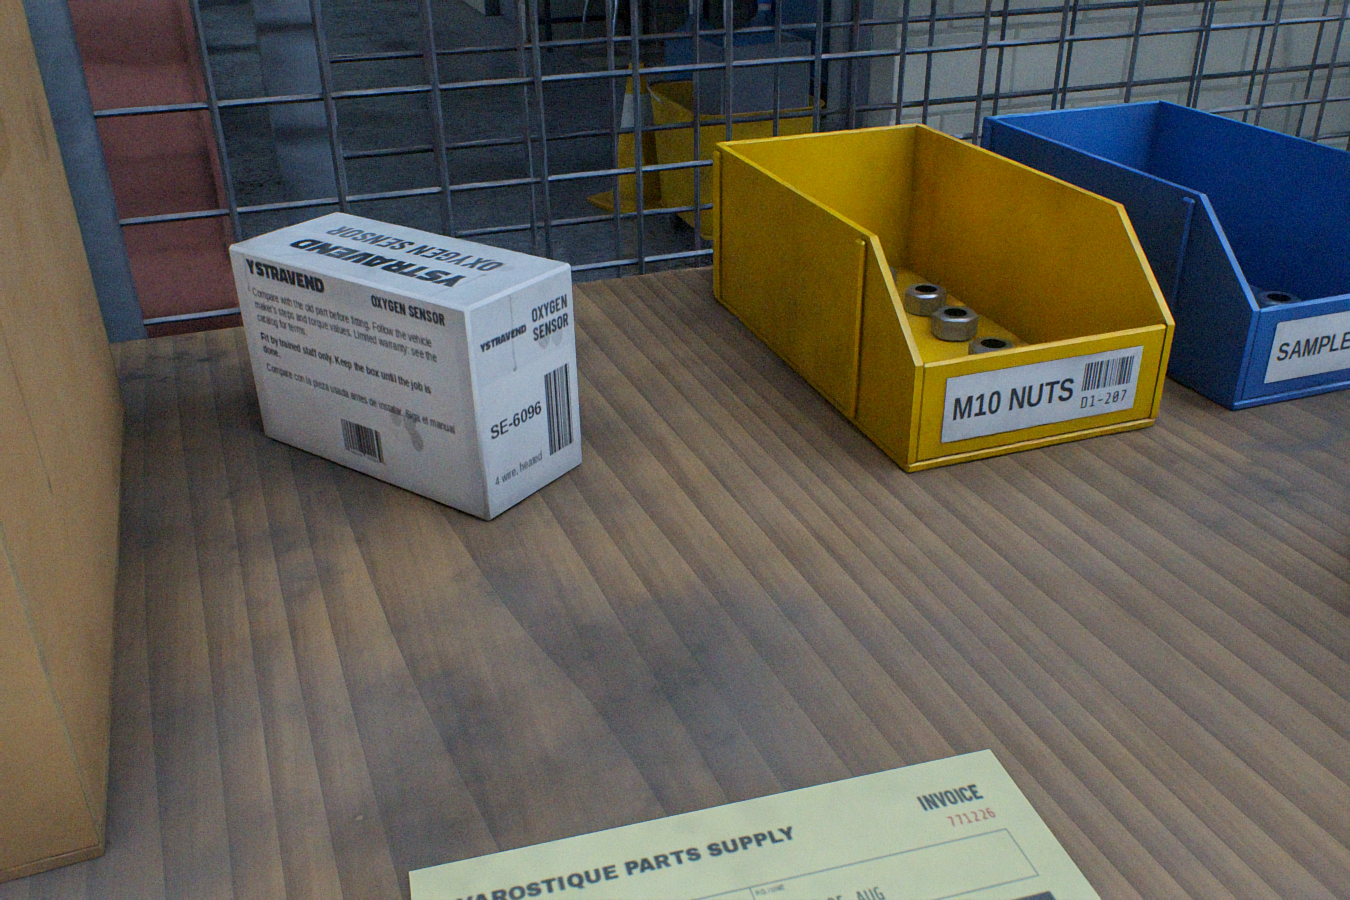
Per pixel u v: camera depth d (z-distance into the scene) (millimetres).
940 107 3160
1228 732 298
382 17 8076
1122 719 303
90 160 549
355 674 323
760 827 271
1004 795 279
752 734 300
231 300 831
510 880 258
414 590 359
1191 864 260
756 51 3142
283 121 625
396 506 404
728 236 545
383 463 413
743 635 336
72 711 262
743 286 537
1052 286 489
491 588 359
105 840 271
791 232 477
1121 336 423
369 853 267
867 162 570
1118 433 444
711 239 3365
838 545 378
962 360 405
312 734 302
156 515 401
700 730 301
